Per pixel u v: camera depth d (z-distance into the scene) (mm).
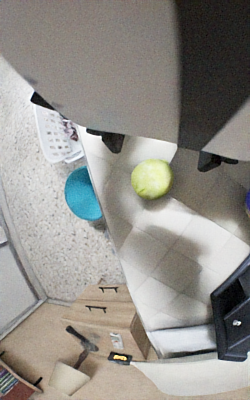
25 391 272
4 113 1274
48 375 507
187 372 227
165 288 435
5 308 1045
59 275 1379
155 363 290
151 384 431
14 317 1081
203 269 390
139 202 412
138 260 444
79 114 58
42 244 1363
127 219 430
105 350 671
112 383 474
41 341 858
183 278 412
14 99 1201
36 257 1439
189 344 341
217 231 363
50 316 1213
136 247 438
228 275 370
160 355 440
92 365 631
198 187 361
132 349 600
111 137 110
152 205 403
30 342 830
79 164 1090
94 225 1141
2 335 823
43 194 1243
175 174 373
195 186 363
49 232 1299
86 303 850
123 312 710
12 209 1428
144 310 476
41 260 1421
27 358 637
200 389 185
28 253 1474
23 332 950
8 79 1201
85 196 1002
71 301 1421
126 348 610
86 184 1009
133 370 561
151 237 419
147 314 475
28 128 1187
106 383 476
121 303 790
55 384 343
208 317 409
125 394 382
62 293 1435
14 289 1242
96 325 642
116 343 594
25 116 1180
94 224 1139
